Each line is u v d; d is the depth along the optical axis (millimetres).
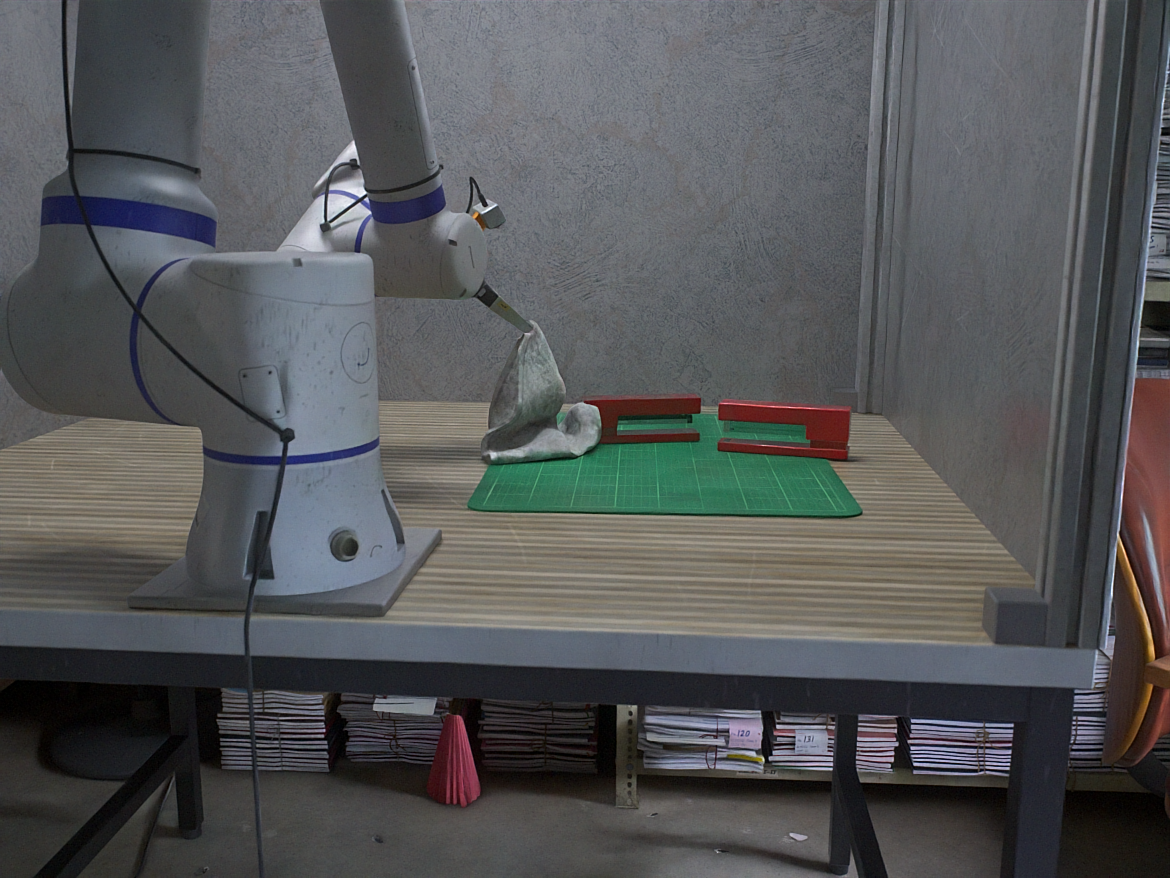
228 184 1910
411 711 2305
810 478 1402
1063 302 853
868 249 1798
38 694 2758
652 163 1839
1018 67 1119
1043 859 925
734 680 917
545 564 1075
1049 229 1012
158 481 1390
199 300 951
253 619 935
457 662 926
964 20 1345
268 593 955
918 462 1504
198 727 2511
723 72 1799
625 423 1603
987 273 1218
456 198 1880
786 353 1883
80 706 2693
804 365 1885
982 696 901
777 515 1239
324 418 960
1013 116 1133
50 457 1518
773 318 1873
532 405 1526
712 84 1805
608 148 1840
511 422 1503
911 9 1671
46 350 1014
